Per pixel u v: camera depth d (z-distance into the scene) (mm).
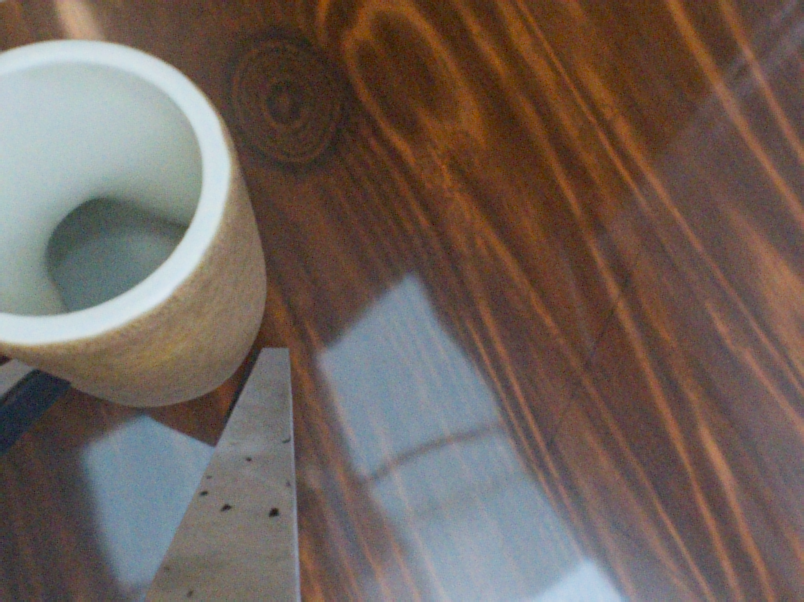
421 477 285
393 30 354
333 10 356
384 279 312
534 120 340
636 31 358
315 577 272
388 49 350
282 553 94
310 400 294
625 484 287
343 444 289
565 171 332
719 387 301
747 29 360
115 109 116
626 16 361
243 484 110
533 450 290
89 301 299
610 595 274
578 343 305
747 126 342
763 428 296
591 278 315
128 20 351
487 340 304
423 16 357
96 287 301
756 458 292
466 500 283
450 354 302
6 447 139
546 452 290
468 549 277
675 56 354
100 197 156
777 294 315
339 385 296
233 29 351
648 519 283
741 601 275
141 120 117
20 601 267
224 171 98
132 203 164
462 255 317
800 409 299
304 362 299
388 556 276
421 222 321
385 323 305
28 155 118
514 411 295
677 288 315
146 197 154
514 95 344
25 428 146
